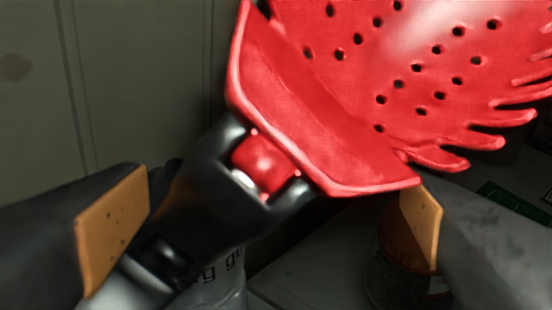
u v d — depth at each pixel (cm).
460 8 12.5
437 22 12.4
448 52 12.5
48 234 5.2
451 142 10.5
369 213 55.3
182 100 26.5
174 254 8.6
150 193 17.8
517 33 12.4
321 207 51.9
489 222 7.8
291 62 8.9
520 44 12.3
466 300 7.2
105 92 21.5
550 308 5.2
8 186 18.7
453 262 7.8
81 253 5.8
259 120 7.2
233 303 22.5
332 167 7.9
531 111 10.0
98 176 7.2
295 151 7.5
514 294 5.8
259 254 42.9
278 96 7.6
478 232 7.3
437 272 38.8
